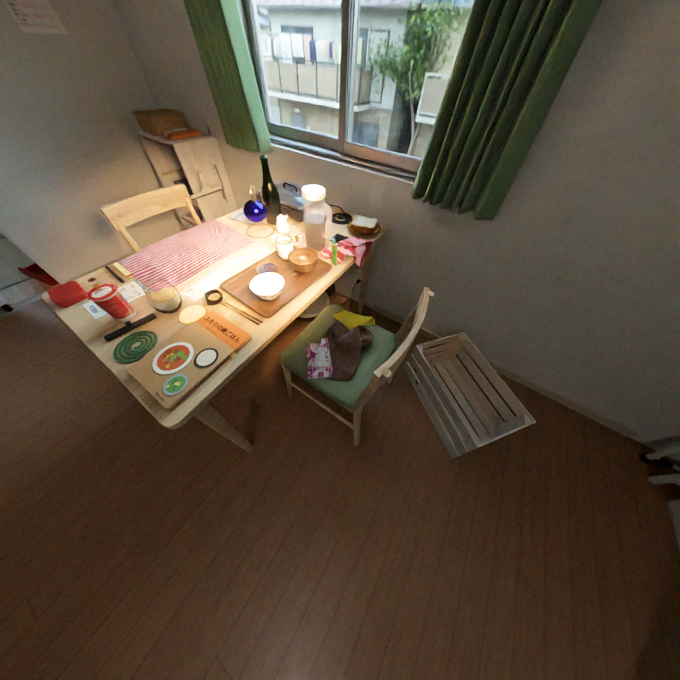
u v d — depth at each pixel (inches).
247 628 29.80
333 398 34.00
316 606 31.33
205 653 28.40
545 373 50.41
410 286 56.06
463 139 32.31
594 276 35.46
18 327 57.54
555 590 33.61
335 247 35.52
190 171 58.71
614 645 30.66
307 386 51.89
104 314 28.71
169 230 83.24
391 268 55.87
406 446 45.01
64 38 49.77
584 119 27.03
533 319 44.62
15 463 39.62
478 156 32.75
